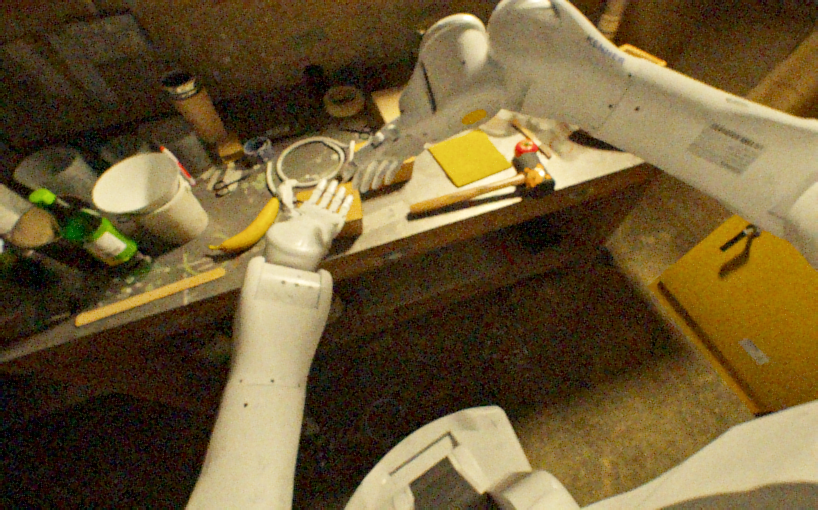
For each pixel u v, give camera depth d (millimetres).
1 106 869
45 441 1335
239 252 733
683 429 1296
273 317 354
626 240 1766
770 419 89
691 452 1255
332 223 573
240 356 336
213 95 1020
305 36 978
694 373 1404
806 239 230
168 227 694
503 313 1568
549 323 1537
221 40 917
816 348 1032
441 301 1372
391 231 752
